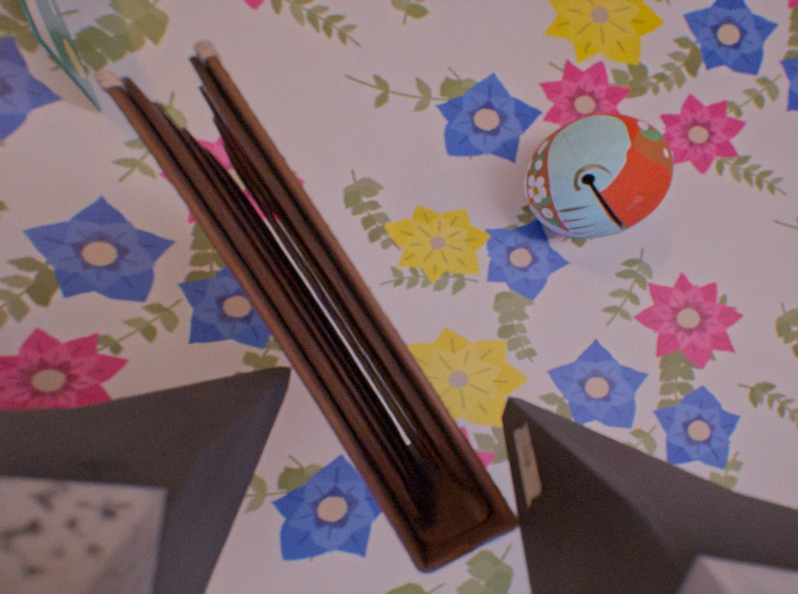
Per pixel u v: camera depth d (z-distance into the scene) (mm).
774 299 293
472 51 270
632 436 272
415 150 261
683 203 287
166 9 243
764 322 291
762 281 293
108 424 59
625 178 216
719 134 294
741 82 298
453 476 102
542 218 244
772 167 299
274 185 95
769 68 302
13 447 51
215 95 96
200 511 58
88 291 228
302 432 241
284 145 249
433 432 93
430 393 90
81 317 227
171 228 236
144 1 242
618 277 277
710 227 289
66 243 228
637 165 216
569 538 71
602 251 277
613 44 286
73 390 225
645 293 279
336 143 254
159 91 240
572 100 279
